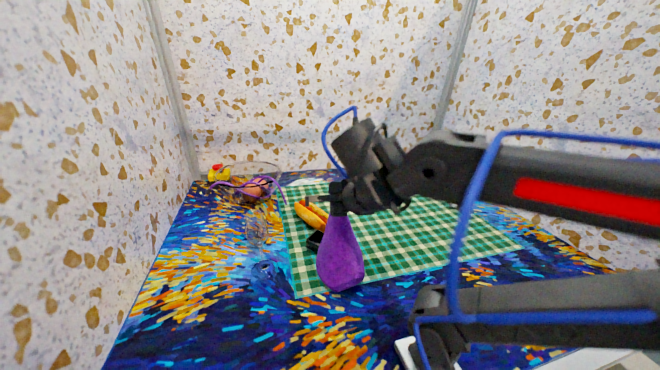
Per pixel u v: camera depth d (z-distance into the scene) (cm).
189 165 88.7
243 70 81.1
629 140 19.2
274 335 42.0
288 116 93.1
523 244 68.1
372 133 26.0
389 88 99.3
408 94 103.1
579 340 22.2
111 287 40.4
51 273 29.9
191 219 70.4
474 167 20.8
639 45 53.2
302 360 38.7
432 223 74.9
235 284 51.0
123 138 48.5
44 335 28.2
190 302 46.8
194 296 48.0
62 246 31.8
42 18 32.4
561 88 67.5
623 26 55.1
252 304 47.1
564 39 65.8
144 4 64.5
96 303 36.7
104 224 40.3
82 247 35.2
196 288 49.6
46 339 28.3
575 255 65.1
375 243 65.0
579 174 17.5
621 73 56.2
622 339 20.2
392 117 106.4
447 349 31.1
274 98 88.4
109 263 40.5
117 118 47.2
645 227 16.7
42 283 28.6
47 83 32.1
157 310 44.9
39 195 29.4
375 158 26.6
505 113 83.6
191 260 56.3
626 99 55.8
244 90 84.2
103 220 40.2
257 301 47.7
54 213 31.2
